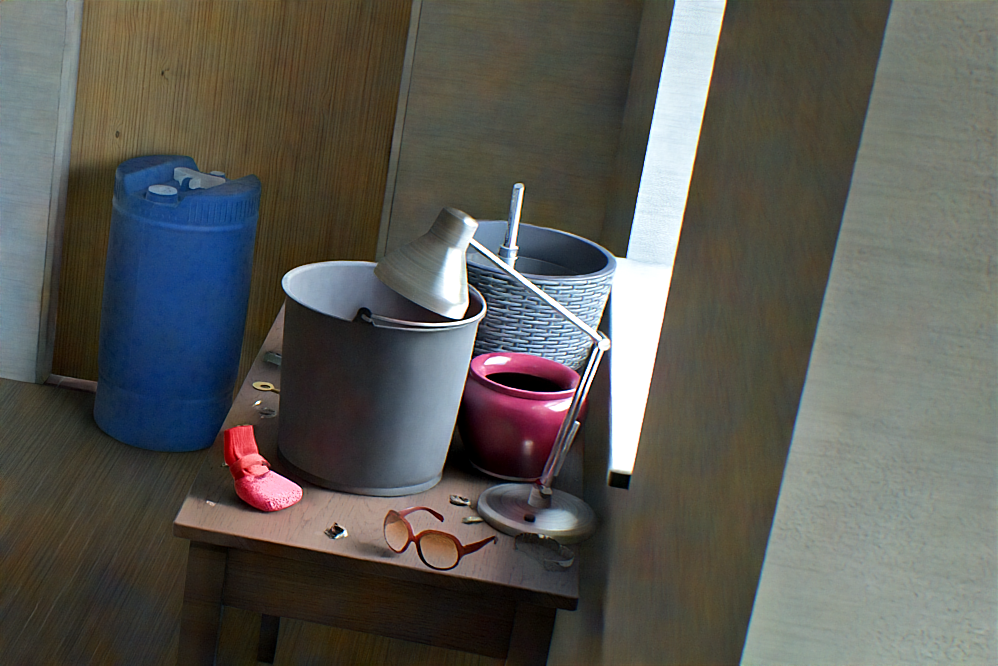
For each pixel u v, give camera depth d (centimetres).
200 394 479.9
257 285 504.1
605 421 333.9
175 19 486.9
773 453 138.5
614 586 256.6
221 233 465.5
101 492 460.0
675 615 181.7
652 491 225.7
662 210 348.1
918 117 123.0
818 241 134.4
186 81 491.2
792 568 134.1
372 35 477.3
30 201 503.1
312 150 489.7
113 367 482.4
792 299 141.9
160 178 480.4
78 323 518.4
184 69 490.4
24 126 497.0
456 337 279.8
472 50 466.2
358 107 483.7
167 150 498.0
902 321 127.2
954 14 120.7
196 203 460.9
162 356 474.3
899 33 121.7
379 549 270.2
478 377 293.3
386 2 474.1
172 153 498.0
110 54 493.4
